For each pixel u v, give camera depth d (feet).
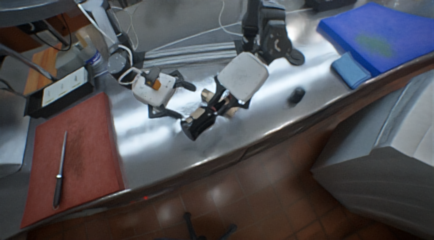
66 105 2.658
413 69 3.716
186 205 4.337
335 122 4.910
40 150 2.203
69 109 2.475
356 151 2.584
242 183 4.467
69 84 2.560
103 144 2.167
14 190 2.112
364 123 2.974
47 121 2.423
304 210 3.973
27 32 2.229
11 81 3.168
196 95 2.532
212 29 3.133
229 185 4.475
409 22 2.711
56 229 4.164
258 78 1.236
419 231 2.565
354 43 2.603
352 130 3.325
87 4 1.386
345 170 2.919
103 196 1.907
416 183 1.968
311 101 2.348
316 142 4.719
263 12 1.115
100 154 2.110
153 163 2.164
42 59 3.398
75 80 2.541
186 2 3.665
